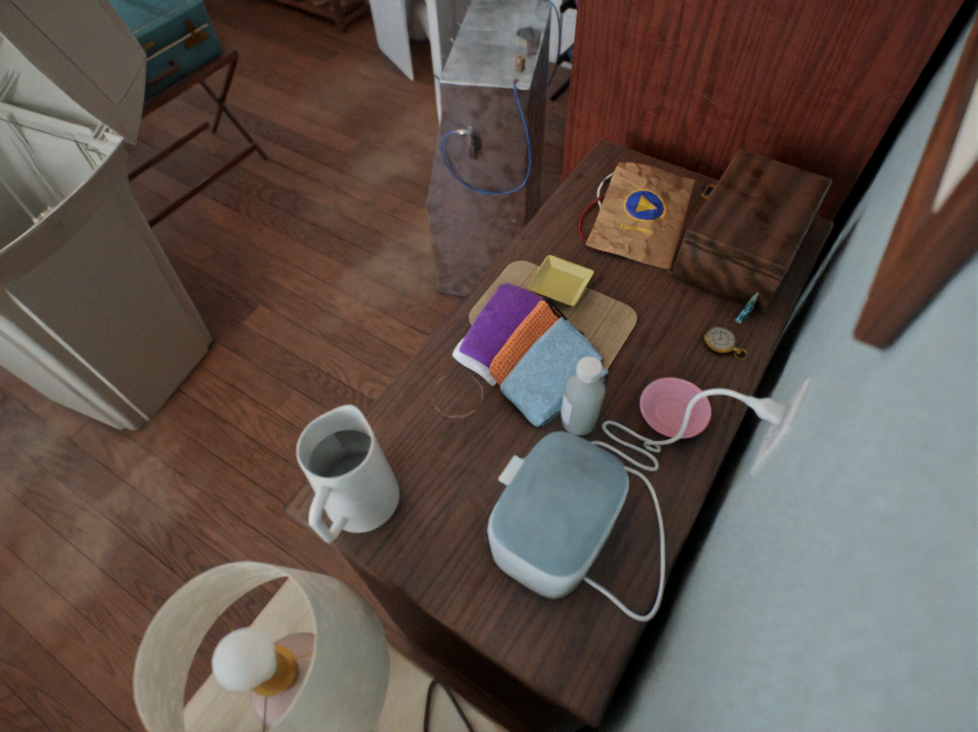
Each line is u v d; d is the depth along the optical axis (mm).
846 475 344
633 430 860
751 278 932
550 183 2549
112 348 1701
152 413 1942
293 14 3389
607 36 1161
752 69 1060
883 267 406
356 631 674
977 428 219
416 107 2871
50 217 1377
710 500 1010
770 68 1042
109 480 1831
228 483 1818
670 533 776
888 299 362
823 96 1028
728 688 357
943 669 167
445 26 2316
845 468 353
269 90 2975
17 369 1759
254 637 605
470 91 1527
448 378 915
